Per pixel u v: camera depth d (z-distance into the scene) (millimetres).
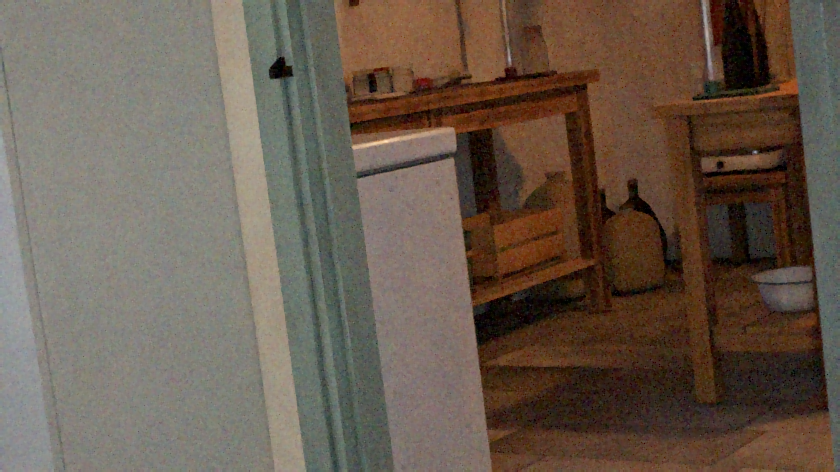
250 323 2650
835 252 1887
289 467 2667
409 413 3076
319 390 2577
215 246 2590
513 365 4987
